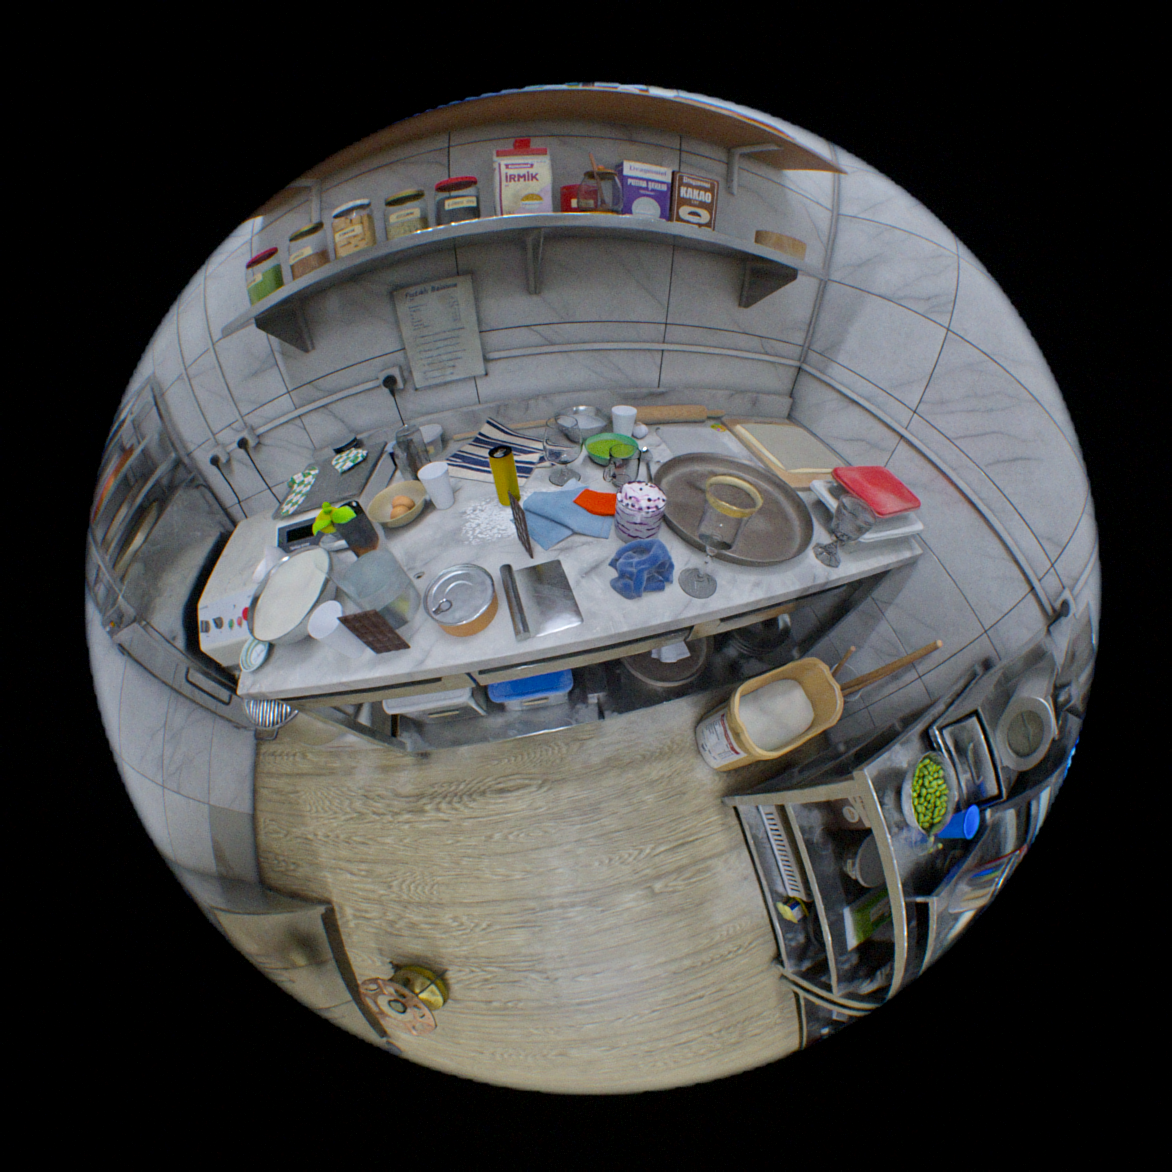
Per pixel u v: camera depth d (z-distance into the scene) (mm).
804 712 992
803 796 600
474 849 950
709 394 984
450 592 513
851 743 957
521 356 801
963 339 308
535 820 1037
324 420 740
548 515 662
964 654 555
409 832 958
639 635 550
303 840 830
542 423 937
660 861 942
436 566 602
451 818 1015
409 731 1063
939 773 332
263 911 324
